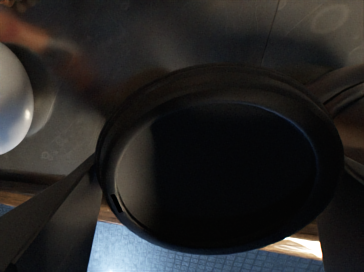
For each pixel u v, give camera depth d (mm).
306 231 127
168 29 131
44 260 62
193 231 69
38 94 181
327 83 93
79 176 80
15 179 230
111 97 160
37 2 154
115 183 70
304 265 937
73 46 156
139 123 61
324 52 111
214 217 66
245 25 118
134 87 151
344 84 89
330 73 96
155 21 132
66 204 71
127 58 146
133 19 136
